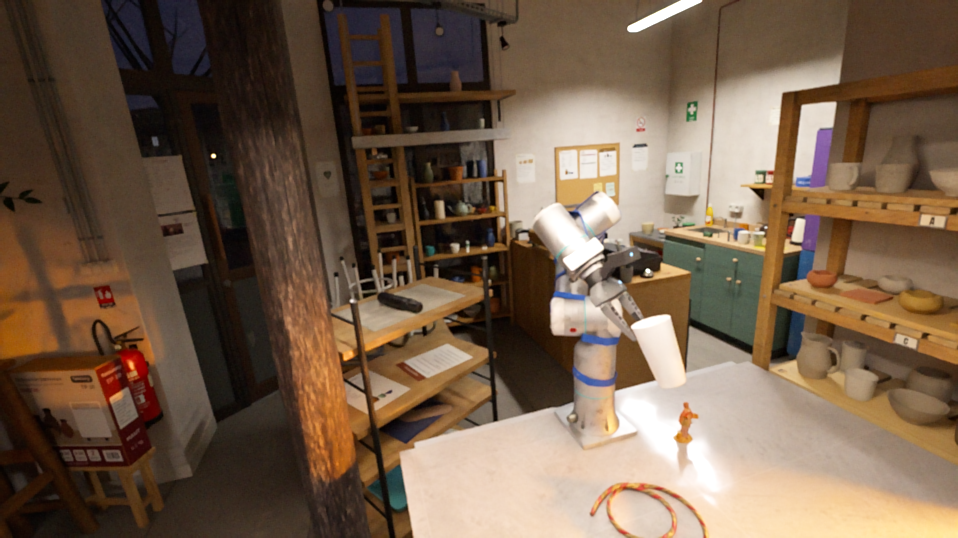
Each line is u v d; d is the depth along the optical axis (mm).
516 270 4118
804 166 3309
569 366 3277
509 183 4275
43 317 2079
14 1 1773
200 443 2647
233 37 886
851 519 925
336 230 3651
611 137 4494
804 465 1091
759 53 3524
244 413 3100
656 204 4872
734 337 3500
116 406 1969
